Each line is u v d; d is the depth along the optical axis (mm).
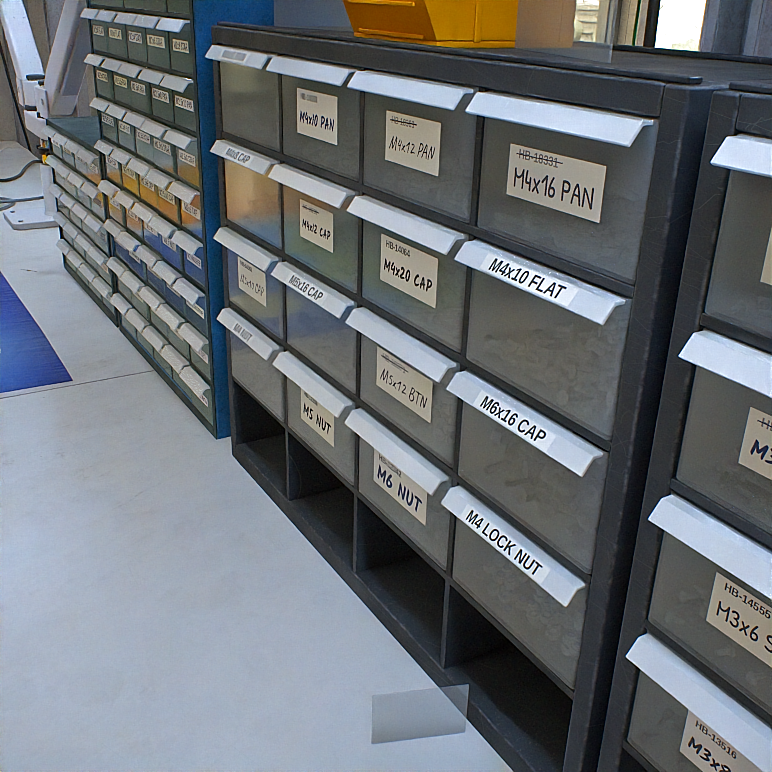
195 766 530
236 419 855
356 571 678
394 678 602
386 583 669
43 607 660
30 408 967
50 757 533
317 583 696
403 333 545
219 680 596
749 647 355
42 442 896
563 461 416
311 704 578
